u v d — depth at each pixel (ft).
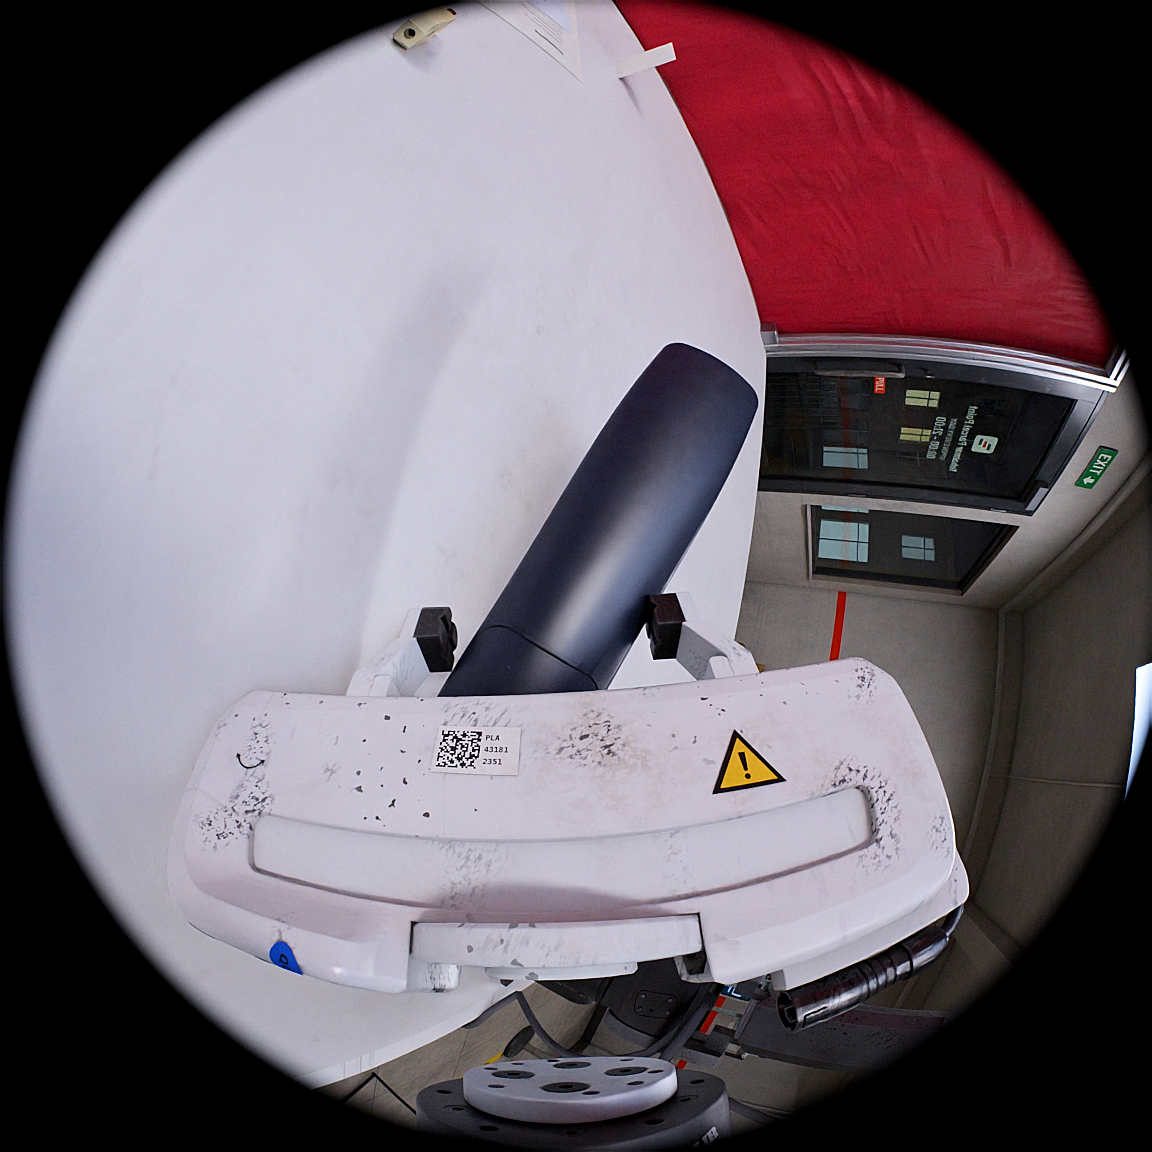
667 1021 0.527
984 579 7.094
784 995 0.170
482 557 0.662
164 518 0.270
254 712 0.298
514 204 0.585
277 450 0.370
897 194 1.237
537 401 0.728
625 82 0.819
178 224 0.187
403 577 0.539
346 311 0.401
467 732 0.301
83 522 0.192
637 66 0.727
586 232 0.778
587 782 0.270
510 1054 4.775
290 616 0.405
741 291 2.094
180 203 0.176
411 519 0.541
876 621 9.972
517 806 0.255
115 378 0.194
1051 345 1.385
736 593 2.228
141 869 0.203
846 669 0.334
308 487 0.410
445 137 0.420
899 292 1.854
